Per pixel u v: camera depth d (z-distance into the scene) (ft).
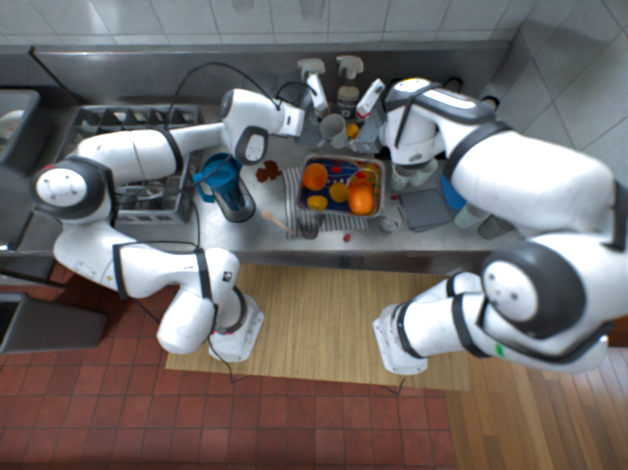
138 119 3.979
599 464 4.675
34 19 3.183
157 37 3.345
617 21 2.208
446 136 1.438
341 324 3.070
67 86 3.798
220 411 5.047
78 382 5.278
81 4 3.038
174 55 3.382
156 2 3.010
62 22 3.206
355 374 2.871
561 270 0.893
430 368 2.883
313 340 3.008
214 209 3.371
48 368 5.386
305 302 3.172
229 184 2.626
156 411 5.067
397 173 3.387
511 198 1.118
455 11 3.077
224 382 5.236
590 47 2.413
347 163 3.503
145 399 5.144
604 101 2.295
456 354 2.933
